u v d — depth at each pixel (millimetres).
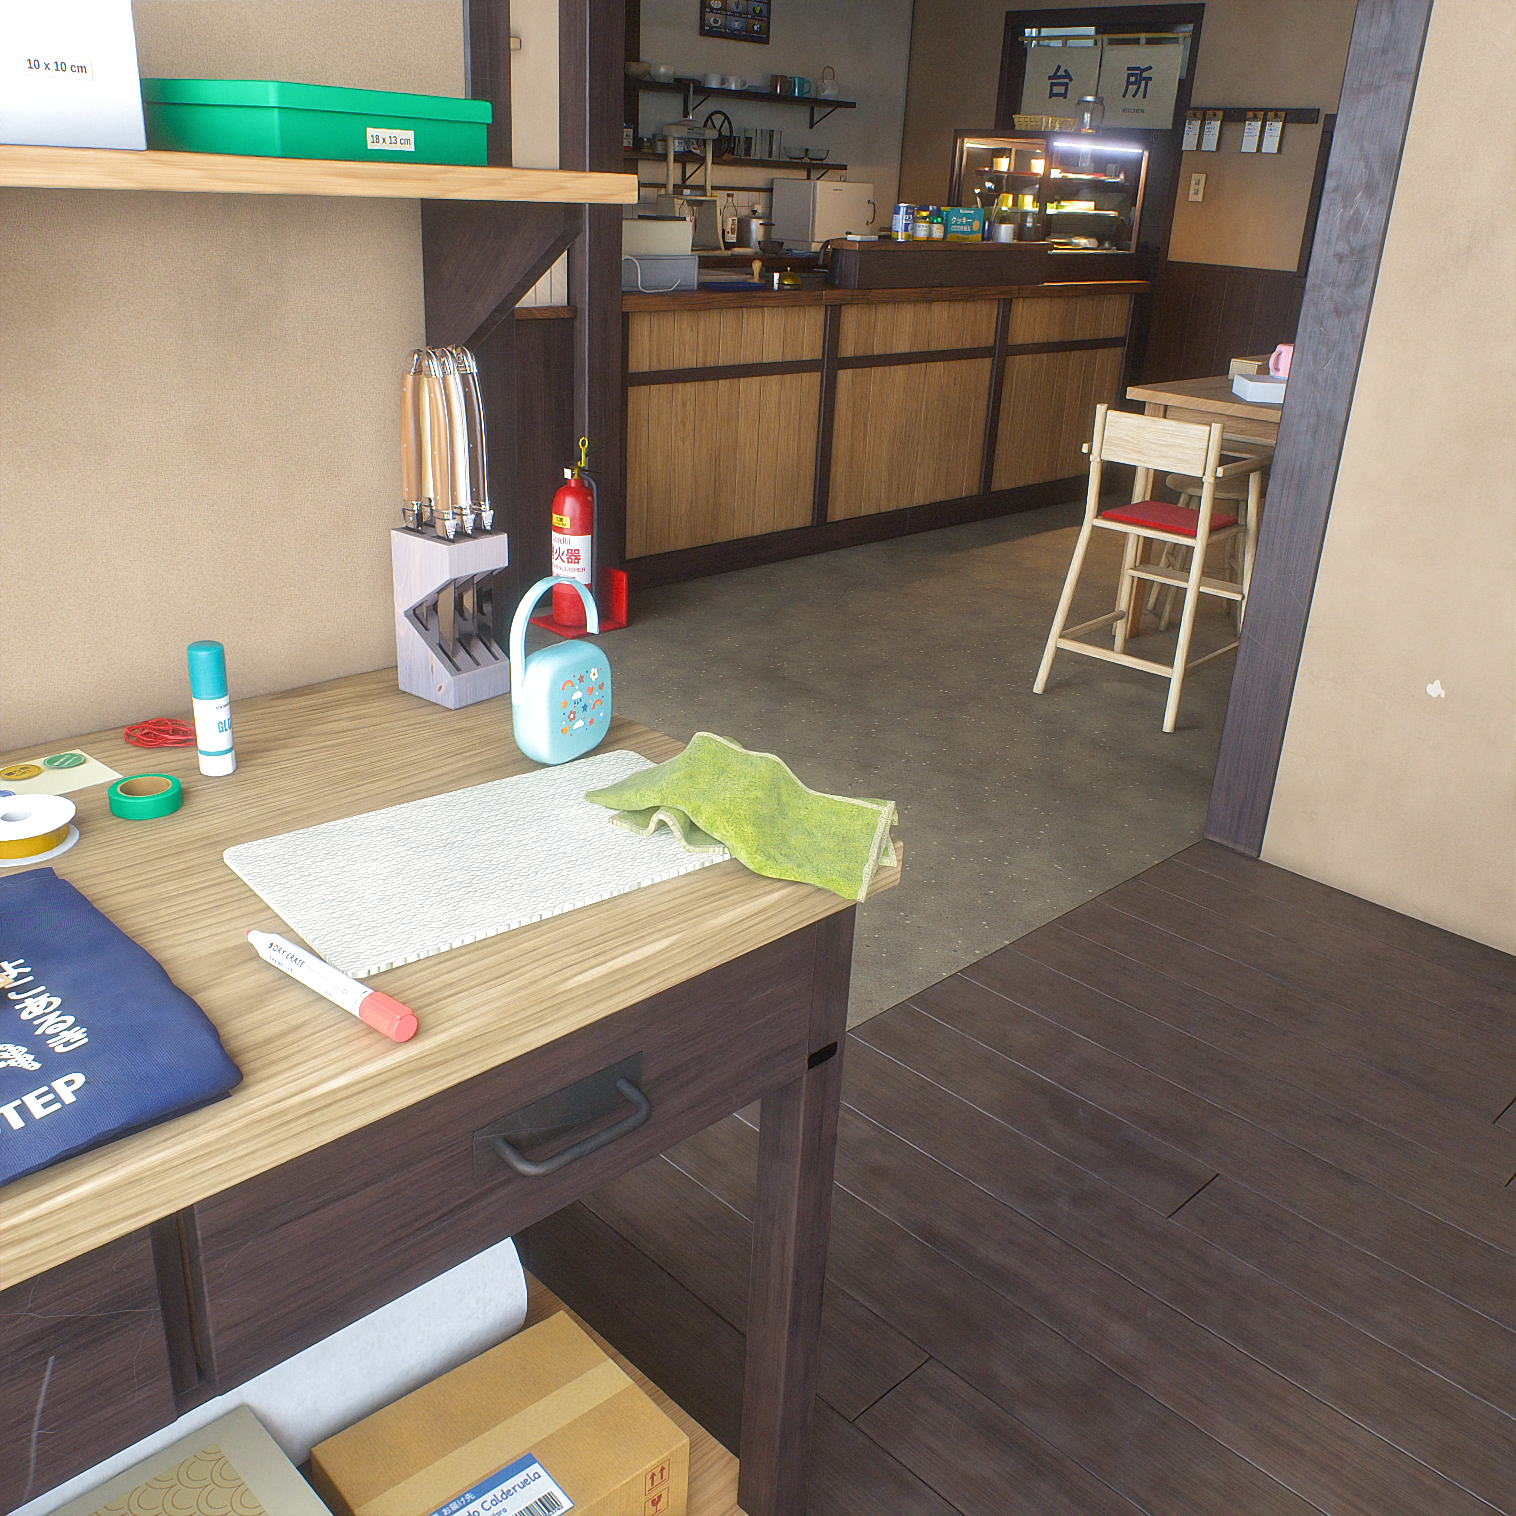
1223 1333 1668
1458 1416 1571
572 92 3764
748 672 3766
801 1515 1262
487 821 982
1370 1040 2266
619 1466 1174
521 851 943
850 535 5063
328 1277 760
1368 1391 1598
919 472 5254
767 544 4777
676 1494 1216
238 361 1104
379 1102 732
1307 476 2604
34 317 994
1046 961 2445
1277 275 6500
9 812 926
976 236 5050
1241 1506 1449
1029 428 5657
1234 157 6517
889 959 2424
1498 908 2548
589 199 1008
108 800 993
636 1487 1174
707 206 6554
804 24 7054
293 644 1211
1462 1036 2291
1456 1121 2077
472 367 1131
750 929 905
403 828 966
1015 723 3513
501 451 1295
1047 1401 1562
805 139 7287
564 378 4019
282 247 1101
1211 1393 1584
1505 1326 1702
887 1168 1915
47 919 814
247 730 1124
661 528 4441
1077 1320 1676
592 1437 1199
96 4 807
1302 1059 2206
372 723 1151
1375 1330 1685
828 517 4976
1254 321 6627
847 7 7216
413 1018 742
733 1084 963
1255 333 6637
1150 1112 2061
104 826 956
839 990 1051
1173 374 6976
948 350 5143
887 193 7824
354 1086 717
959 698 3661
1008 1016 2279
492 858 931
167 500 1098
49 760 1046
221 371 1097
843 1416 1531
